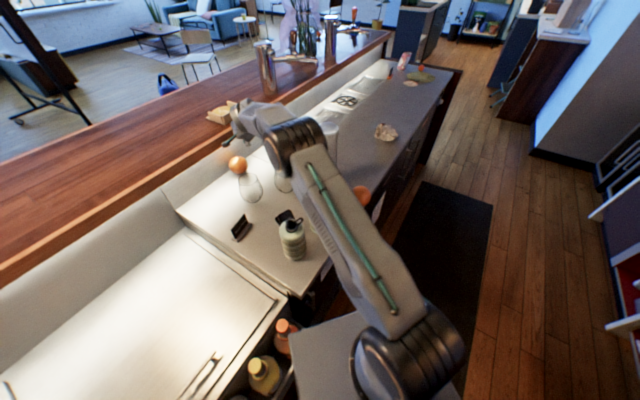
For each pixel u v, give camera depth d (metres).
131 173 0.779
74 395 0.610
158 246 0.906
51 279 0.660
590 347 1.338
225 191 0.973
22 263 0.579
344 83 1.655
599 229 1.875
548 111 2.553
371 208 1.121
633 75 1.831
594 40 2.194
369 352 0.372
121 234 0.773
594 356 1.309
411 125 1.298
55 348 0.683
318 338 0.543
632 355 1.309
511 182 2.250
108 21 5.356
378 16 6.090
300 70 1.384
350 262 0.362
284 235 0.676
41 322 0.679
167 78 3.328
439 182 2.265
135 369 0.641
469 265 1.679
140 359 0.656
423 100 1.498
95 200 0.698
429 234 1.861
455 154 2.556
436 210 2.024
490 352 1.329
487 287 1.577
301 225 0.699
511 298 1.526
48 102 2.824
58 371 0.646
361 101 1.501
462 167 2.409
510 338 1.374
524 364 1.289
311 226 0.808
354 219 0.388
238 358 0.663
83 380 0.631
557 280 1.601
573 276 1.619
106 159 0.832
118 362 0.657
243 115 0.591
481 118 3.061
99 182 0.752
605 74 1.904
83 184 0.746
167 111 1.067
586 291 1.549
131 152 0.858
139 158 0.833
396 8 5.784
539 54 2.507
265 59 1.053
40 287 0.646
